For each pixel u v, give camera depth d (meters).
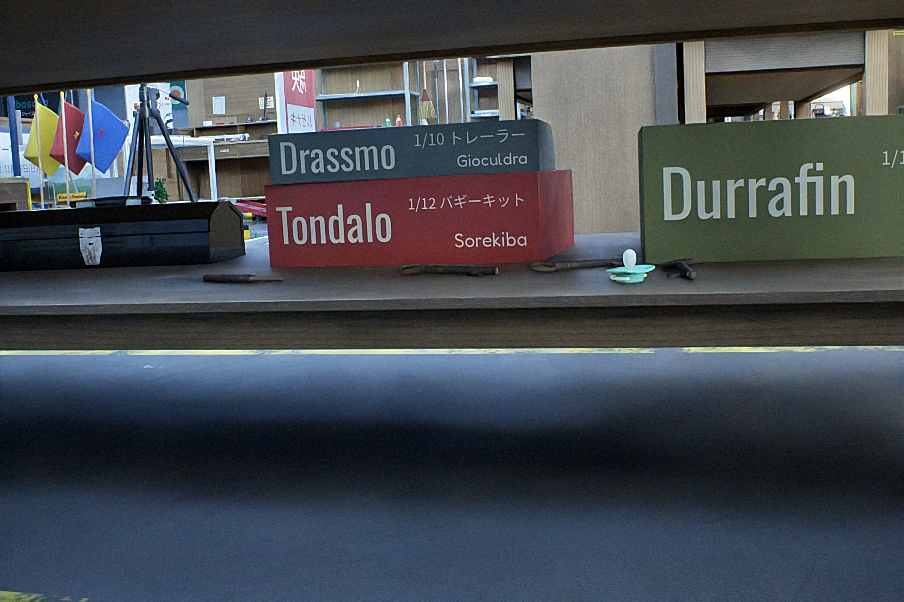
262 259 1.544
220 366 1.976
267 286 1.150
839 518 0.986
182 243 1.502
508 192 1.275
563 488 1.128
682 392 1.563
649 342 0.951
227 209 1.572
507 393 1.618
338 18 1.334
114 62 1.664
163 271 1.419
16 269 1.551
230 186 10.906
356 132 1.320
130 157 3.758
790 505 1.031
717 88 3.295
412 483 1.173
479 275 1.146
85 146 4.293
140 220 1.512
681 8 1.385
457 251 1.307
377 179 1.327
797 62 2.706
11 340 1.118
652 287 0.970
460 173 1.301
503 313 0.980
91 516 1.104
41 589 0.904
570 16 1.418
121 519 1.090
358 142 1.321
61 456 1.359
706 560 0.902
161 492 1.181
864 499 1.035
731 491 1.086
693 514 1.022
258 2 1.179
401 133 1.308
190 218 1.498
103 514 1.109
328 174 1.336
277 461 1.291
